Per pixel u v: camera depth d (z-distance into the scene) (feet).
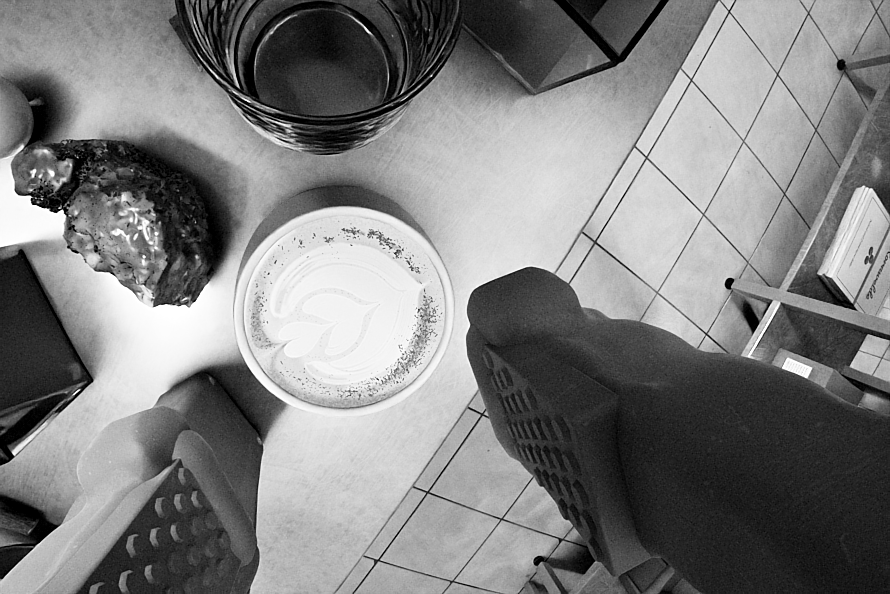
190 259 0.579
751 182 4.592
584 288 4.314
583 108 0.803
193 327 0.718
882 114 3.948
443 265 0.562
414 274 0.563
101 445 0.195
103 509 0.169
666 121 4.146
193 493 0.207
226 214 0.694
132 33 0.594
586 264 4.260
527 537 4.895
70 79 0.584
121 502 0.174
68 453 0.703
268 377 0.543
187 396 0.622
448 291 0.571
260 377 0.536
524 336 0.209
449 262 0.805
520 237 0.828
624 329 0.193
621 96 0.816
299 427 0.804
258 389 0.769
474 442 4.395
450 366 0.852
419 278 0.566
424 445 0.877
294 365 0.550
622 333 0.190
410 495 4.357
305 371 0.556
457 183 0.777
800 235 4.993
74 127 0.602
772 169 4.641
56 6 0.554
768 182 4.663
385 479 0.873
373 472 0.863
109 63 0.595
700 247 4.583
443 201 0.778
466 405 0.880
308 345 0.549
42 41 0.560
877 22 4.647
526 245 0.835
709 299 4.779
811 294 4.170
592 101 0.804
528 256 0.841
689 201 4.424
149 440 0.199
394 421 0.849
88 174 0.495
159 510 0.175
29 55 0.560
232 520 0.224
